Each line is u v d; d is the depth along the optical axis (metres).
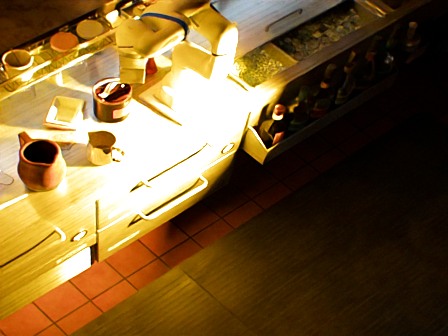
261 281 3.351
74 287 3.262
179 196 3.147
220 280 3.337
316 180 3.636
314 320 3.286
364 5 3.165
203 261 3.372
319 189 3.611
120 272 3.316
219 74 2.554
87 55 2.631
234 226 3.477
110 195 2.718
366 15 3.185
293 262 3.412
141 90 2.848
